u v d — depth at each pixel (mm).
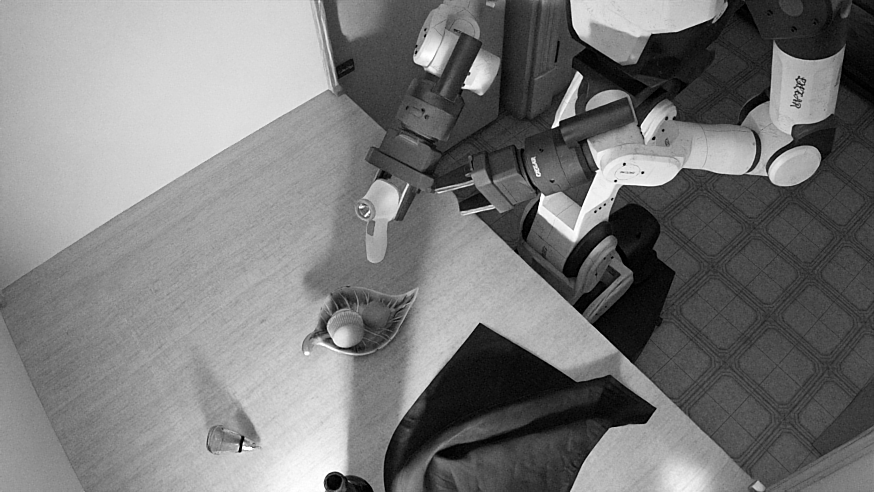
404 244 1252
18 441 884
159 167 1301
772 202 2182
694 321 1953
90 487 1014
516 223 2157
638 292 1819
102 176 1217
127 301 1199
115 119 1154
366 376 1113
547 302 1179
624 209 1760
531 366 1114
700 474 1008
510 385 1097
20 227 1158
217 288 1210
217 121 1325
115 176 1239
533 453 1026
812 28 685
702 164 898
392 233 1266
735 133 892
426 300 1187
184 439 1058
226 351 1142
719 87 2479
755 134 908
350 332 1094
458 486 1010
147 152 1255
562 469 1018
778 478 1693
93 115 1116
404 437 1054
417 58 956
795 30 702
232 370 1123
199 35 1157
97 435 1061
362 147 1383
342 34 1590
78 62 1028
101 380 1115
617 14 855
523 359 1121
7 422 889
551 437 1029
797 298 1984
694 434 1043
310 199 1314
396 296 1159
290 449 1048
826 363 1864
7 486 755
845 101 2440
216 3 1135
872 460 671
